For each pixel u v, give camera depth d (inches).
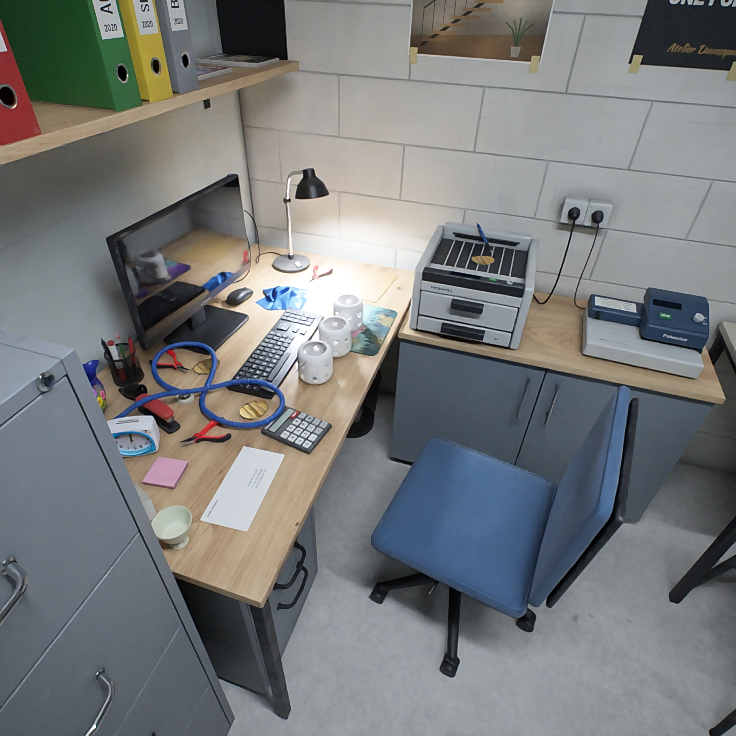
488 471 60.22
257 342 61.38
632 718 55.81
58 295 49.49
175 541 37.60
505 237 67.93
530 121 62.09
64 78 37.20
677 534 74.78
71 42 35.33
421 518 54.30
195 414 51.11
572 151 62.63
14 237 43.78
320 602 65.09
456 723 54.94
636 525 75.82
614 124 59.54
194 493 43.39
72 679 26.90
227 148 71.87
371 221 76.94
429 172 69.71
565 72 57.97
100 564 27.08
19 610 22.36
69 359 22.02
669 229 64.54
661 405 60.75
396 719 55.07
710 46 52.68
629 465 40.45
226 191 58.70
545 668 59.62
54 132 32.62
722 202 60.89
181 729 41.80
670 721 55.69
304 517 42.26
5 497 20.38
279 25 60.68
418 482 58.23
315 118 70.14
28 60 37.23
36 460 21.48
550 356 62.19
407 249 77.93
